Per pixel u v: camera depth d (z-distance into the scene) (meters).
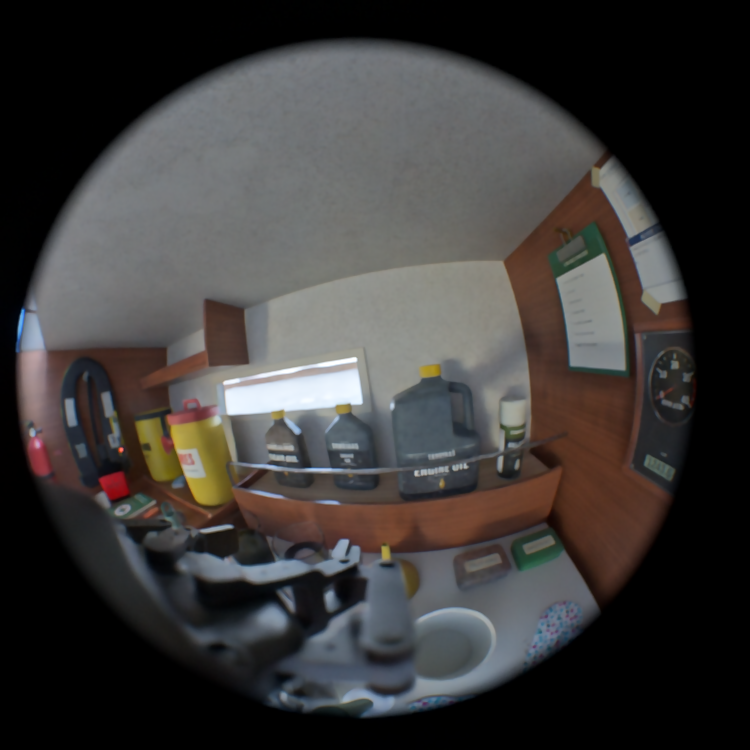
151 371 0.716
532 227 0.254
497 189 0.181
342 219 0.294
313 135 0.110
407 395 0.384
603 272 0.119
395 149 0.140
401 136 0.117
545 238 0.237
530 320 0.402
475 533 0.313
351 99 0.064
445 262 0.497
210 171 0.113
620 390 0.132
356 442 0.452
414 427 0.364
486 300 0.477
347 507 0.368
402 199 0.246
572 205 0.120
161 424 0.578
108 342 0.410
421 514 0.336
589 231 0.111
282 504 0.406
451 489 0.358
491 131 0.075
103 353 0.424
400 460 0.382
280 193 0.200
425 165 0.165
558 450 0.309
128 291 0.248
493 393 0.483
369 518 0.361
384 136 0.119
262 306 0.648
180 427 0.430
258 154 0.119
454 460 0.322
